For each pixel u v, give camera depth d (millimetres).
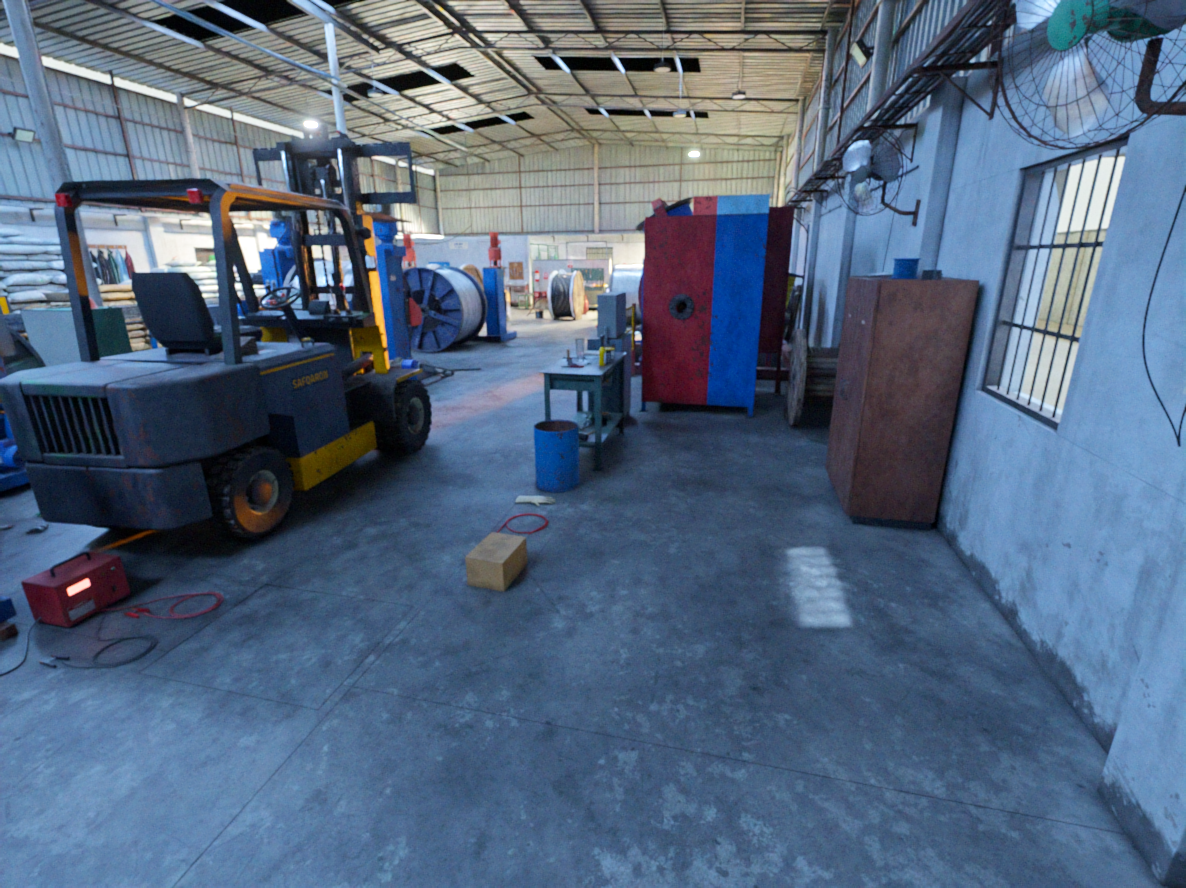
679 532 3551
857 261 6325
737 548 3347
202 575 3111
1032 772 1875
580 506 3941
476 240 21073
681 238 5762
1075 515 2191
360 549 3377
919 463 3429
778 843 1654
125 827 1720
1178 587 1538
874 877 1561
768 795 1803
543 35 11536
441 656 2453
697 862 1604
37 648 2529
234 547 3415
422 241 21526
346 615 2745
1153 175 1890
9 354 4210
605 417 5267
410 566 3183
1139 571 1843
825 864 1596
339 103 10595
